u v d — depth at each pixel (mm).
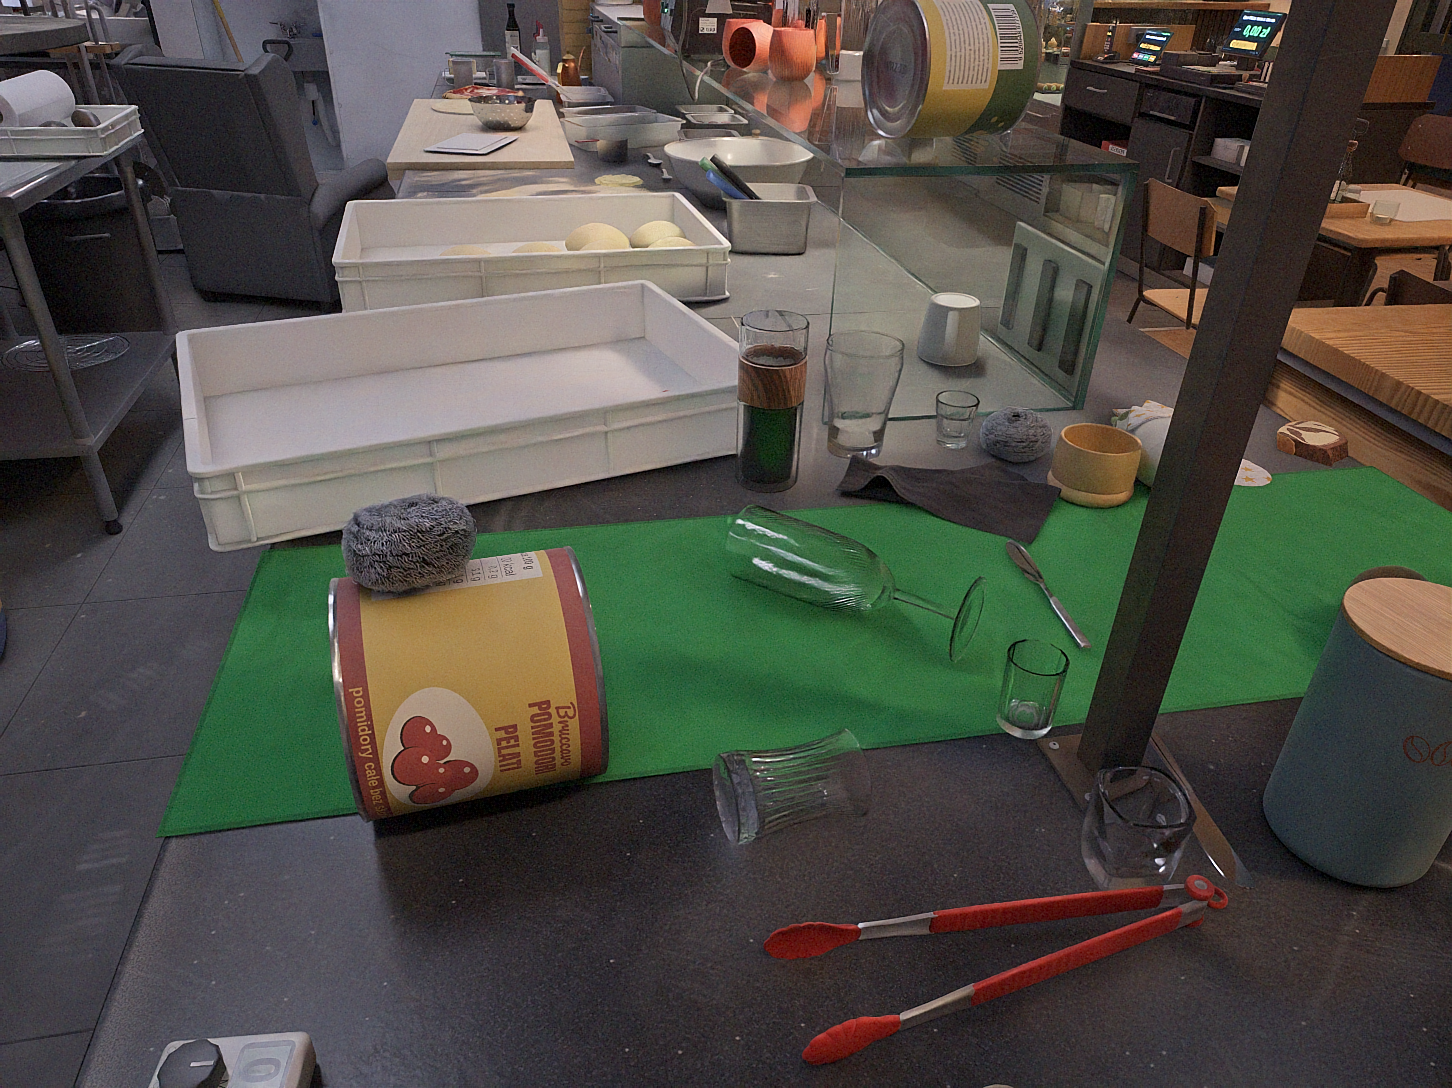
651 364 1342
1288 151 478
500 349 1347
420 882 614
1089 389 1338
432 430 957
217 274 4299
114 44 4616
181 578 2535
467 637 590
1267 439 1214
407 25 4970
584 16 3937
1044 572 937
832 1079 515
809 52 1669
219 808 660
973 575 930
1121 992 563
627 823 659
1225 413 550
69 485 2936
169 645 2298
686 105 3085
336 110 5098
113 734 2042
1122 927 571
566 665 599
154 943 573
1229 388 542
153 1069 511
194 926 584
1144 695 656
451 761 589
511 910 598
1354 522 1037
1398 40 6406
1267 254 504
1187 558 600
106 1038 524
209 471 876
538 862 630
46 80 2695
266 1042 497
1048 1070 522
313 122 5391
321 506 946
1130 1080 519
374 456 945
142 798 1895
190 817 652
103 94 4876
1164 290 3390
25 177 2345
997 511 1025
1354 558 975
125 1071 510
